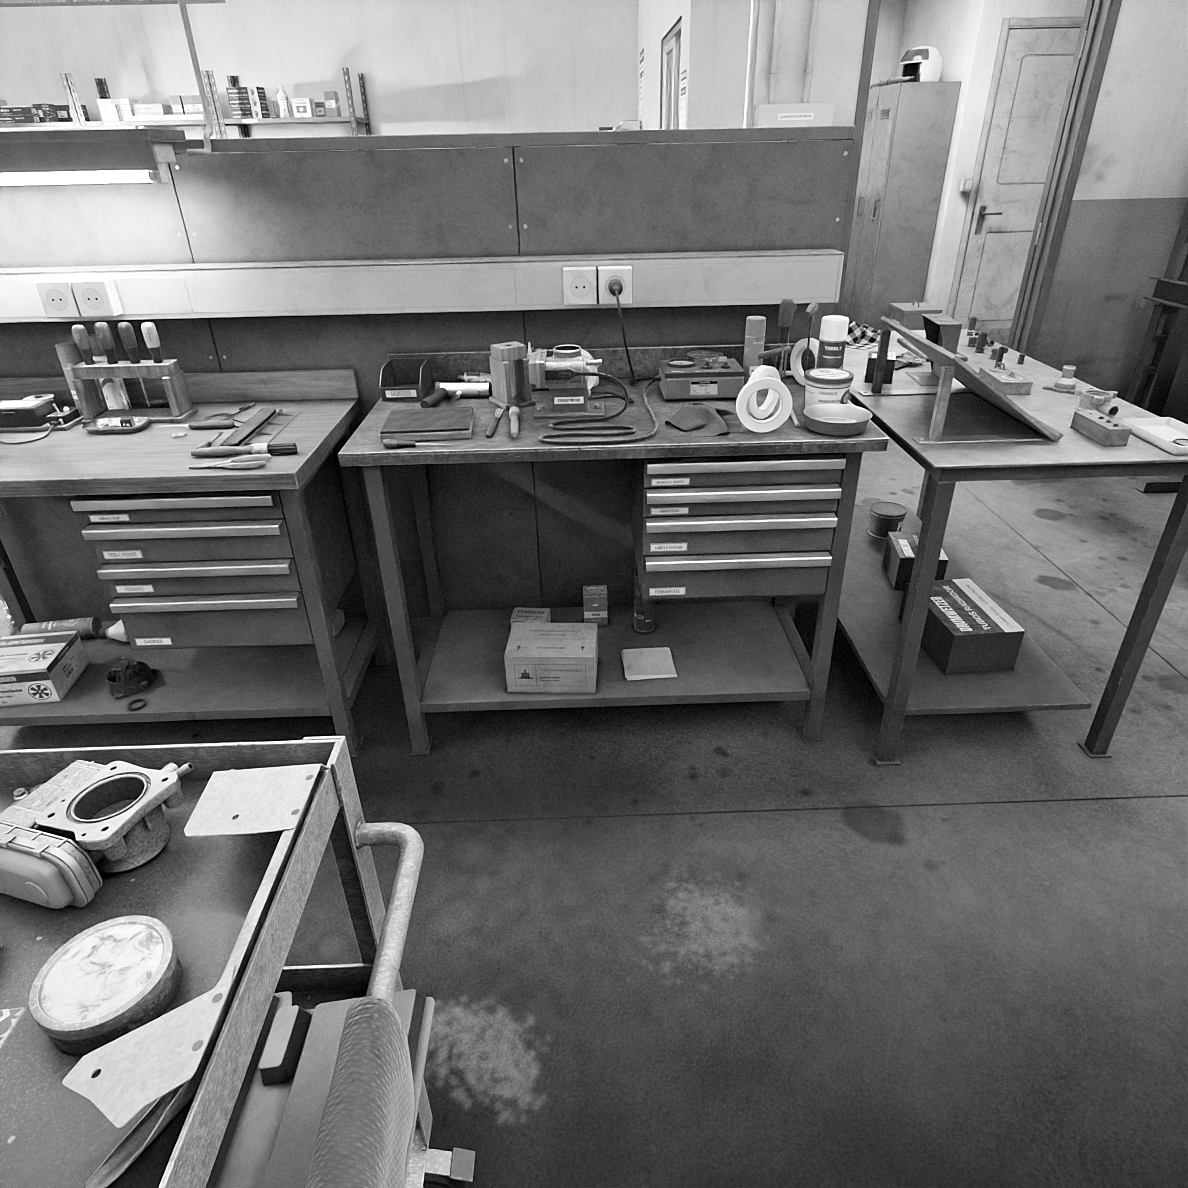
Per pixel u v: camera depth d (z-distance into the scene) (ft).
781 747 7.183
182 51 19.619
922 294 19.041
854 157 12.176
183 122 19.040
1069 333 13.631
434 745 7.296
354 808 2.841
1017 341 13.885
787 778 6.831
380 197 6.517
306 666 7.453
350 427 7.470
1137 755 7.004
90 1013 1.930
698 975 5.224
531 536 8.093
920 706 6.724
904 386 7.293
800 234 6.752
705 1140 4.356
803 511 6.106
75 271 6.426
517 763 7.060
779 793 6.675
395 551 6.215
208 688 7.174
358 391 7.304
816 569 6.364
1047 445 5.820
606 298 6.513
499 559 8.213
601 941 5.461
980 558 10.355
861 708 7.657
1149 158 12.328
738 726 7.454
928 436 6.047
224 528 5.925
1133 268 13.133
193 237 6.623
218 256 6.701
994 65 16.446
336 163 6.386
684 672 7.256
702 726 7.464
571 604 8.509
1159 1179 4.154
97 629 7.993
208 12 19.249
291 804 2.374
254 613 6.410
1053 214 12.793
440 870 6.026
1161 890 5.746
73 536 7.940
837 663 8.326
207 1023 1.775
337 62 19.827
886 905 5.675
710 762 7.026
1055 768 6.878
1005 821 6.354
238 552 6.135
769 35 11.394
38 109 19.163
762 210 6.651
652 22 16.329
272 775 2.516
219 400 7.251
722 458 5.852
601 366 7.202
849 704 7.715
